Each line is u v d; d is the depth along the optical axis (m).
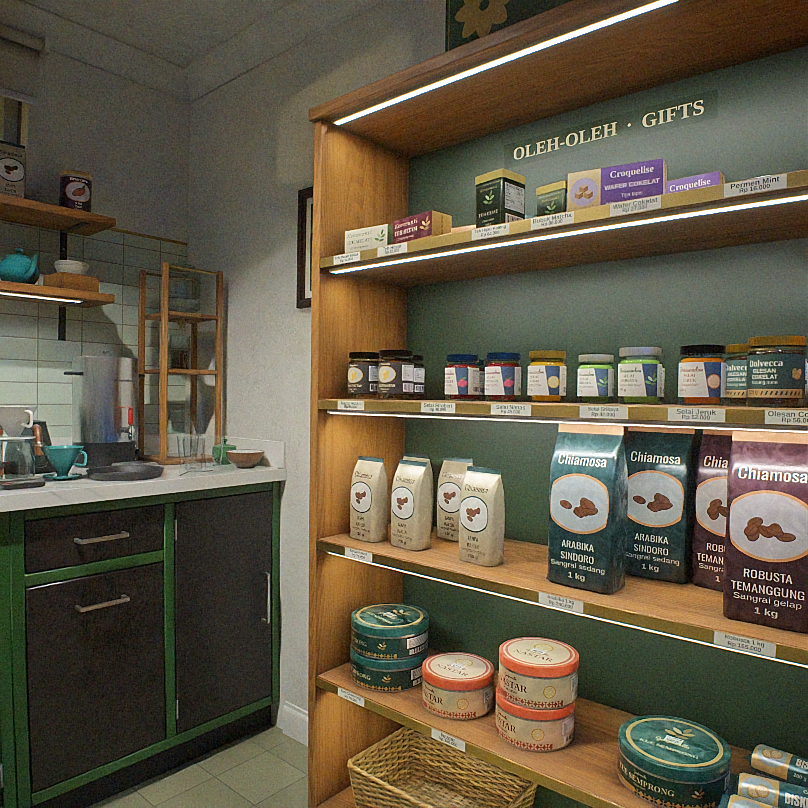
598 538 1.120
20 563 1.529
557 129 1.465
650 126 1.324
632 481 1.234
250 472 2.023
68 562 1.619
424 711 1.362
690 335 1.277
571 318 1.447
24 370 2.084
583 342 1.428
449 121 1.517
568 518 1.160
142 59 2.313
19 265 1.900
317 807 1.535
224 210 2.375
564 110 1.443
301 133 2.087
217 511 1.966
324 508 1.543
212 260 2.426
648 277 1.331
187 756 1.948
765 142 1.181
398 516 1.452
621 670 1.370
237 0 1.991
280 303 2.157
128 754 1.751
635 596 1.104
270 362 2.193
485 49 1.193
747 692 1.204
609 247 1.259
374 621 1.500
